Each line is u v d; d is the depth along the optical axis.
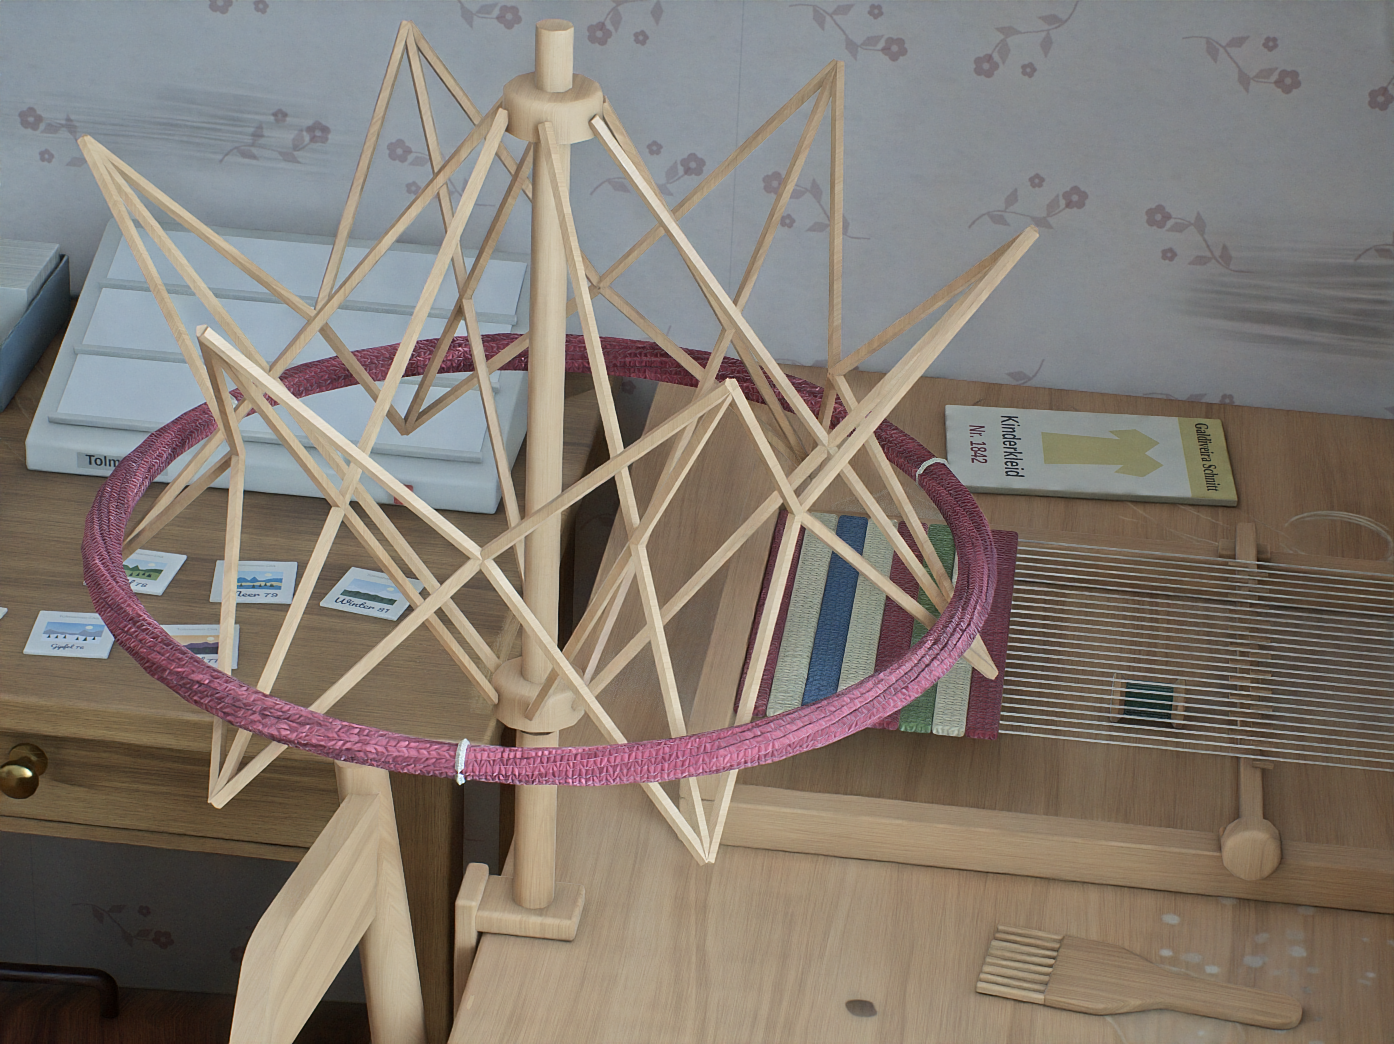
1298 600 2.244
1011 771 2.061
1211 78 2.422
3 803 2.180
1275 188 2.452
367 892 1.806
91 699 2.090
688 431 1.859
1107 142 2.452
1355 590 2.236
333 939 1.764
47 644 2.139
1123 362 2.525
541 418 1.761
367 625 2.180
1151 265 2.489
